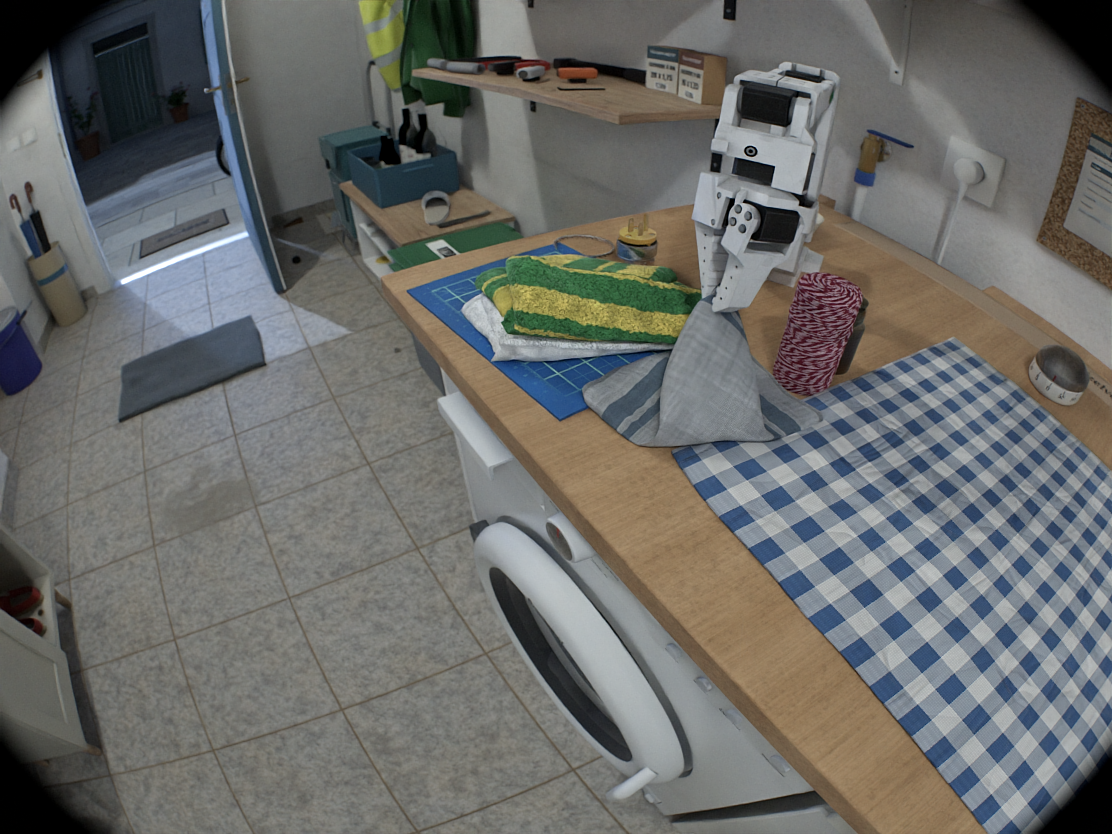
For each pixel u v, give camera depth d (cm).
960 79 48.2
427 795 90.5
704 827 65.0
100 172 513.1
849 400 43.0
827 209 74.3
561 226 152.5
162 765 86.1
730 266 35.6
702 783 55.1
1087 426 41.2
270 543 135.1
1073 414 42.5
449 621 121.4
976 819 18.4
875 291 56.9
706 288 38.7
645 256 55.6
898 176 66.0
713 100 77.2
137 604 117.6
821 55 63.7
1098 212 41.2
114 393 180.1
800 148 29.5
